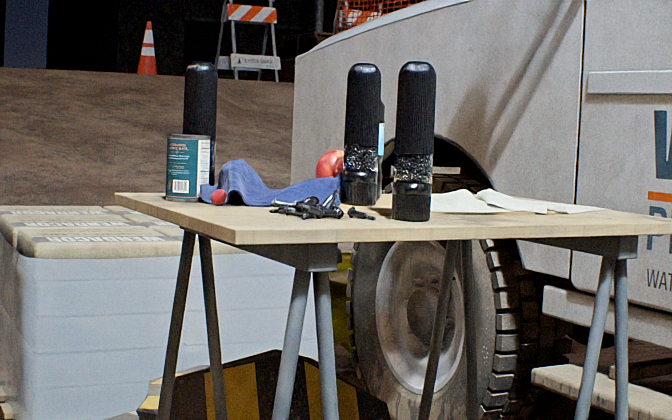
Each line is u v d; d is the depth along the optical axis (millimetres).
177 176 1498
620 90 2052
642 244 2005
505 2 2412
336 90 3181
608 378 2118
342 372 3682
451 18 2616
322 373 1295
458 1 2598
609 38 2087
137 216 3212
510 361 2462
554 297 2263
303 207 1317
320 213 1333
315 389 1907
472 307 1921
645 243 1997
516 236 1370
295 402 1886
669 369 2156
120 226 2906
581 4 2170
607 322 2108
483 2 2491
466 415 2558
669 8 1932
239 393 1859
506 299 2451
